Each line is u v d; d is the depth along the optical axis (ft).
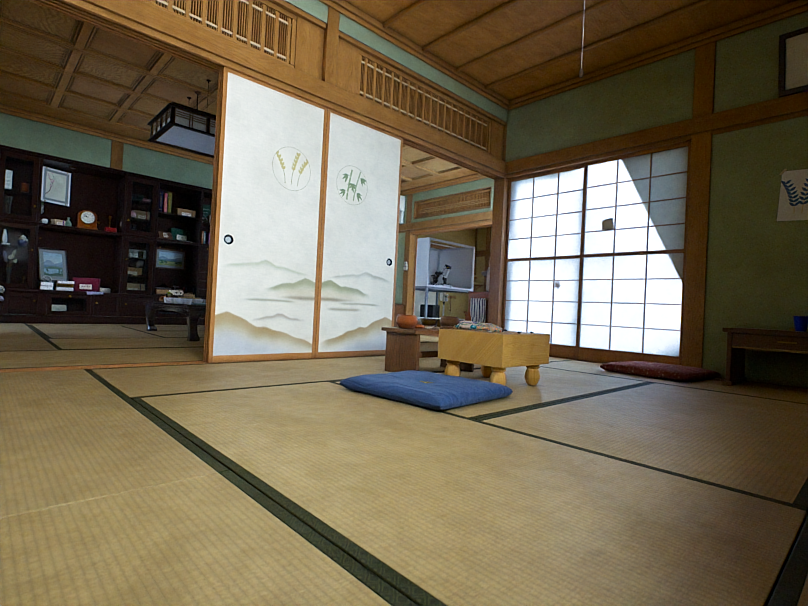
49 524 2.607
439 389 6.401
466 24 11.976
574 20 11.655
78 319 19.199
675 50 12.394
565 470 3.958
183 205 23.660
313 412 5.613
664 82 12.622
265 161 10.207
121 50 14.324
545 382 9.097
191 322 13.892
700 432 5.578
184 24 8.825
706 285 11.690
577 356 14.217
